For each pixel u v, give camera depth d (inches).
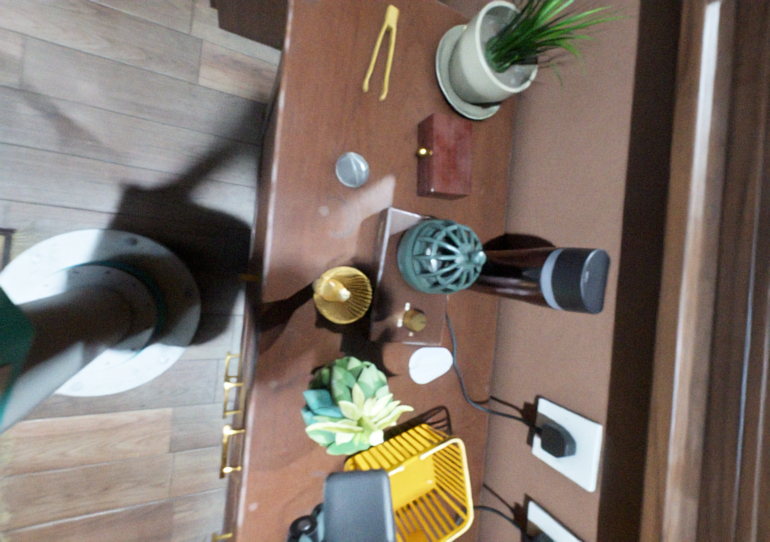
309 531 6.73
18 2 32.75
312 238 16.41
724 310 13.38
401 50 18.37
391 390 18.68
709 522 13.21
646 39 15.73
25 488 33.95
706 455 13.47
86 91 35.26
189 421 40.42
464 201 20.68
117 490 37.40
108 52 35.99
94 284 31.53
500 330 22.31
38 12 33.42
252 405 15.38
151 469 38.80
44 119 33.84
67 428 35.30
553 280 13.78
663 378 12.85
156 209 38.33
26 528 34.07
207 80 40.30
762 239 12.60
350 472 3.24
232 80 41.53
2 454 33.04
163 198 38.61
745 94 13.40
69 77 34.62
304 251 16.25
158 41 37.97
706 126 12.91
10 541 33.56
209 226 40.82
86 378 34.33
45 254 32.65
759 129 12.95
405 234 16.00
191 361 40.35
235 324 42.45
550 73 20.54
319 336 16.71
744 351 12.76
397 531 19.12
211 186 40.81
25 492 33.96
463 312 20.88
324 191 16.62
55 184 34.35
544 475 18.43
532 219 20.76
